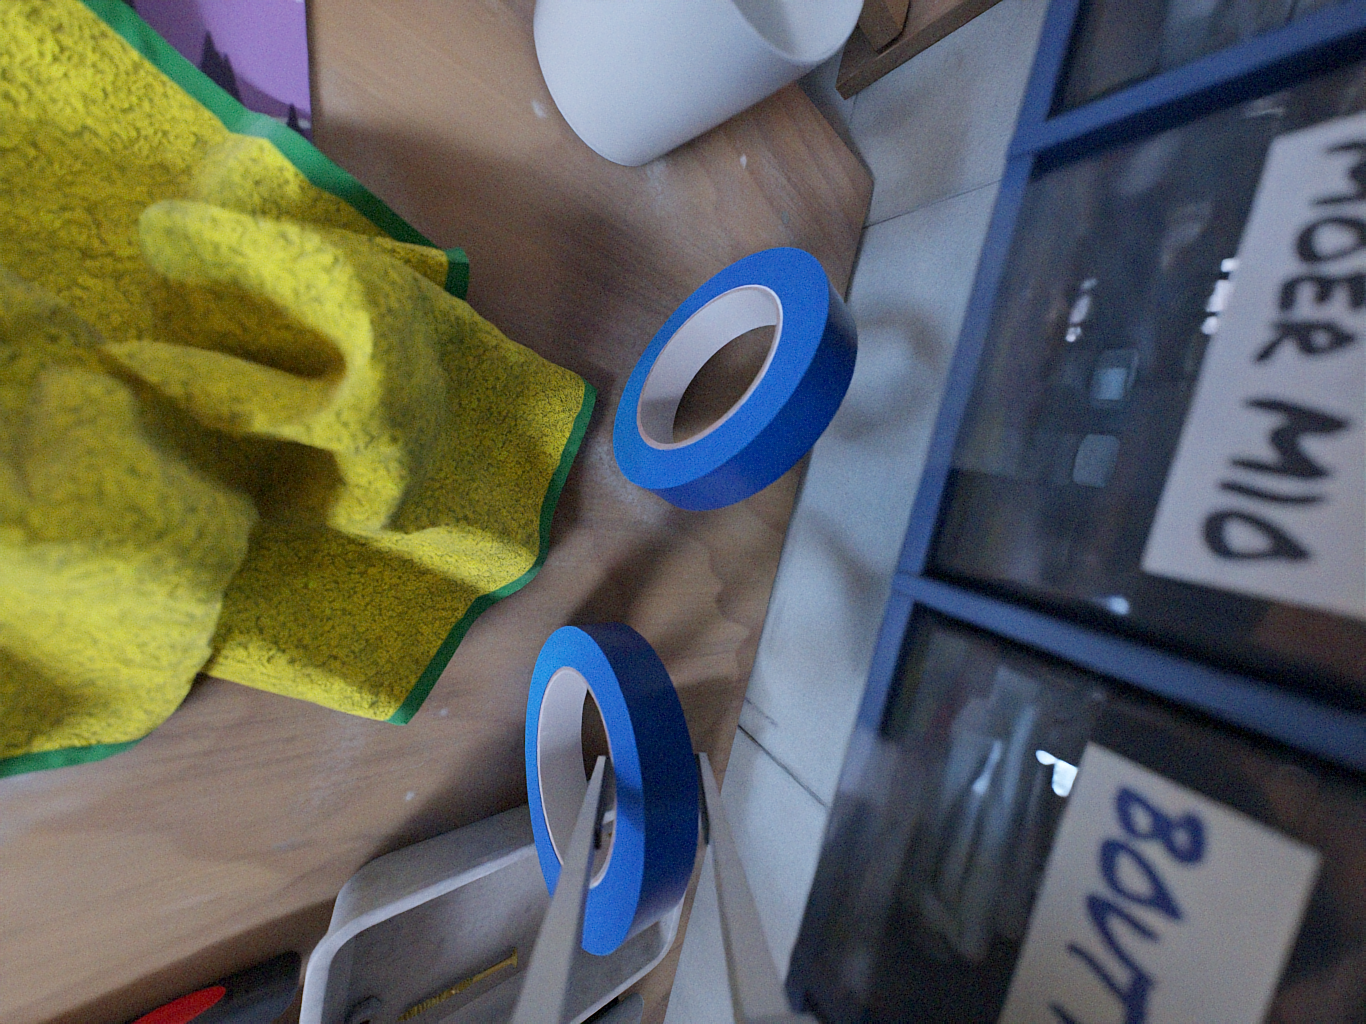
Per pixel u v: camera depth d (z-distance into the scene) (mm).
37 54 100
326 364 123
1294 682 67
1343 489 55
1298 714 55
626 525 240
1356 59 62
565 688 210
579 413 200
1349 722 52
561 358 200
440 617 181
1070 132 83
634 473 178
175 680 118
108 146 110
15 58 98
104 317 116
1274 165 63
